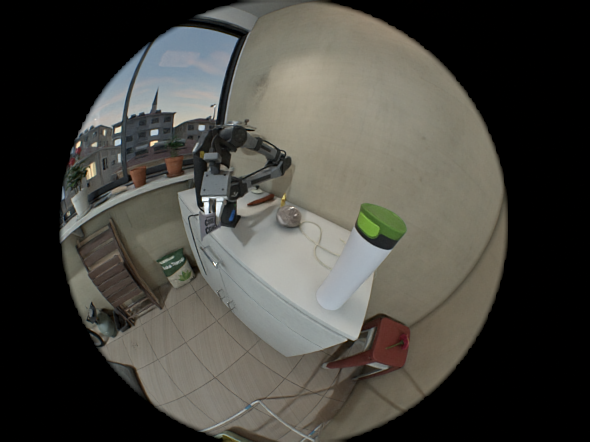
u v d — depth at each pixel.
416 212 0.352
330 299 0.237
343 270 0.204
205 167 0.459
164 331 0.517
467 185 0.145
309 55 0.292
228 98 0.682
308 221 0.564
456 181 0.187
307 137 0.520
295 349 0.404
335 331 0.219
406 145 0.295
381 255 0.154
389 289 0.506
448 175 0.210
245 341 0.695
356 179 0.471
